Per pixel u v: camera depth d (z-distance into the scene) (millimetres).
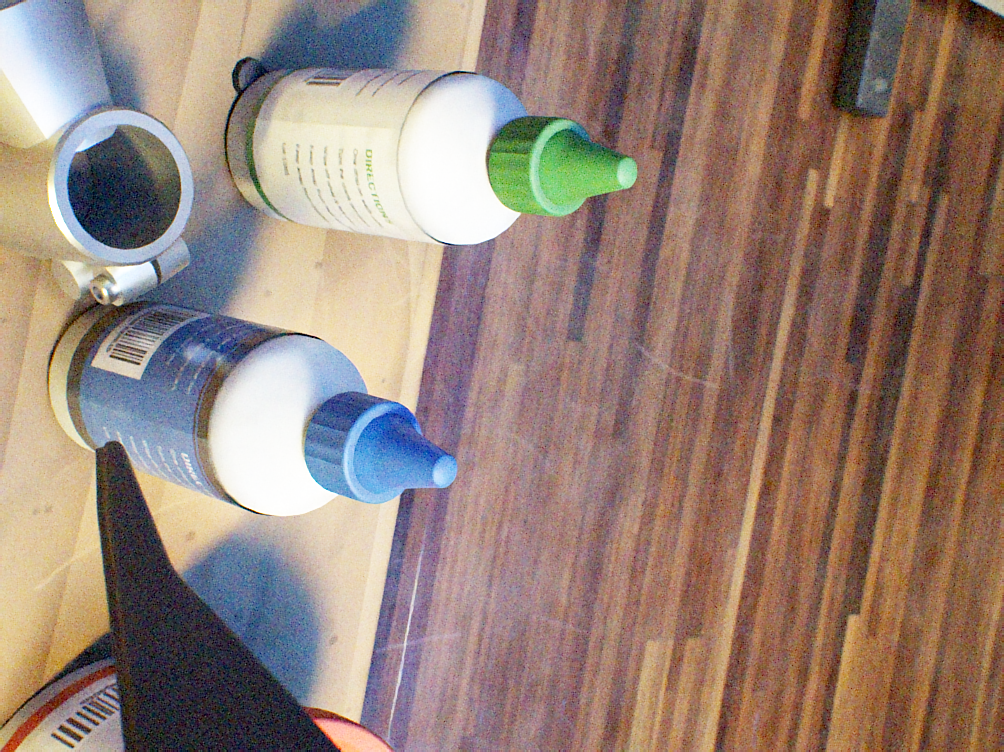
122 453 178
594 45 1765
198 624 149
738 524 2129
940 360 2461
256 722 137
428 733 1744
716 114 1949
